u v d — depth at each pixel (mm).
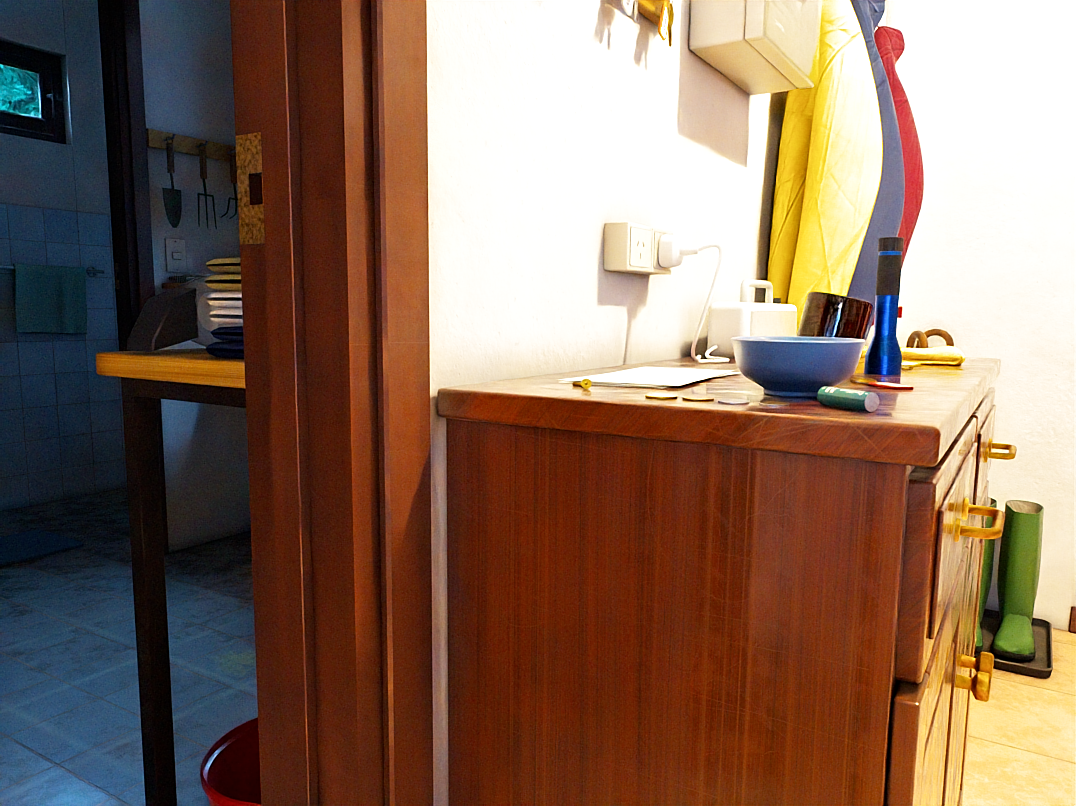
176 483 2999
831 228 1447
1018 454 2365
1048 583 2360
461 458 743
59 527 3323
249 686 1953
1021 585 2208
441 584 767
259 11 630
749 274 1497
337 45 607
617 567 668
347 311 632
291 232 639
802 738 600
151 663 1084
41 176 3615
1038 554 2203
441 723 785
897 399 672
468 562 751
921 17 2377
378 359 657
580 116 922
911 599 569
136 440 1043
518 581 723
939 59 2364
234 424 3197
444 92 715
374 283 653
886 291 925
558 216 898
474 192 764
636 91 1039
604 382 782
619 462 656
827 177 1442
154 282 2849
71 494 3829
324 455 663
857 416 560
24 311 3508
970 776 1606
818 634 585
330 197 628
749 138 1436
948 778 939
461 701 775
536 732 731
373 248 649
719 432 593
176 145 2876
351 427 644
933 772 746
